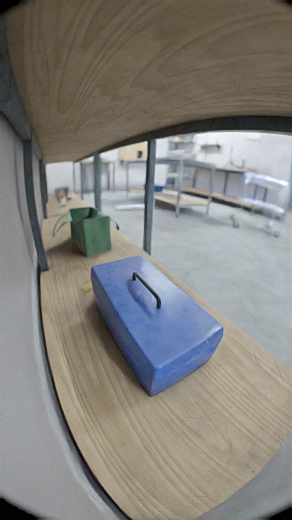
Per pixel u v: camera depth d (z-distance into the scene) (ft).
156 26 0.260
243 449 0.589
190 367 1.160
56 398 1.104
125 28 0.267
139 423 0.878
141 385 1.181
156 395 1.104
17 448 0.219
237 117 1.262
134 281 1.648
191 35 0.303
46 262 2.494
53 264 2.734
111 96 1.075
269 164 9.573
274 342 2.093
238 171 10.072
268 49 0.237
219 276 3.758
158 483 0.418
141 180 17.013
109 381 1.185
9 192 1.441
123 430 0.813
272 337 2.187
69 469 0.378
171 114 1.571
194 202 8.393
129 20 0.213
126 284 1.599
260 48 0.255
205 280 3.604
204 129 1.656
